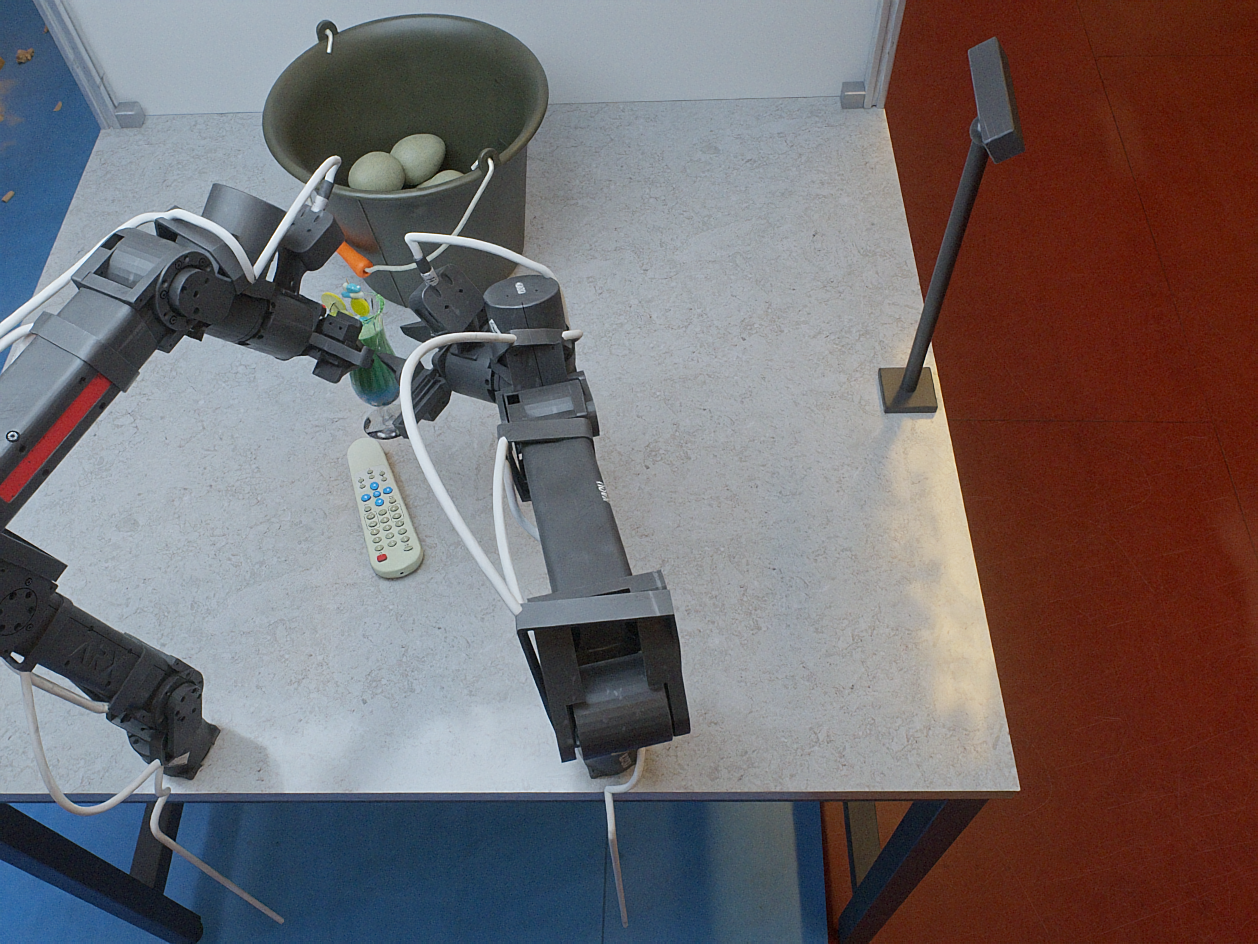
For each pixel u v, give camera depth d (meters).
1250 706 1.907
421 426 1.257
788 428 1.235
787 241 1.398
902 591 1.116
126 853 1.843
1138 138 2.730
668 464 1.214
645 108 1.556
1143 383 2.306
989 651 1.076
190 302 0.787
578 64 1.514
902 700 1.051
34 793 1.036
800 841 1.810
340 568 1.157
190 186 1.503
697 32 1.470
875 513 1.169
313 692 1.080
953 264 1.071
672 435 1.236
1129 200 2.610
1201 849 1.777
